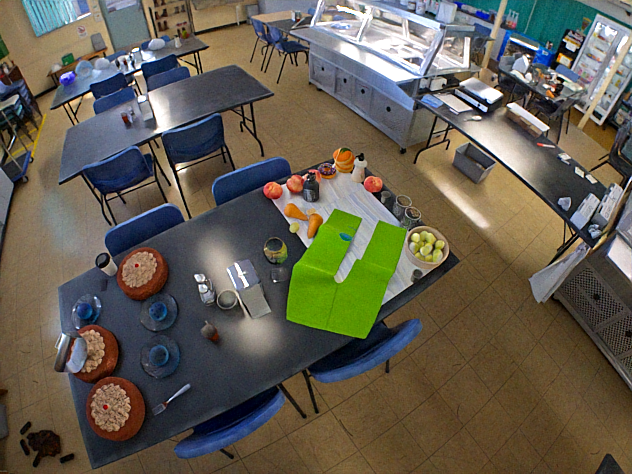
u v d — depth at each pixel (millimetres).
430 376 1653
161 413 884
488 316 1878
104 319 1085
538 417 1414
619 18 2918
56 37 3960
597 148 3449
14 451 1139
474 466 1289
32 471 1095
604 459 695
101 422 781
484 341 1770
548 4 3938
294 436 1454
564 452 1240
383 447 1408
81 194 2582
